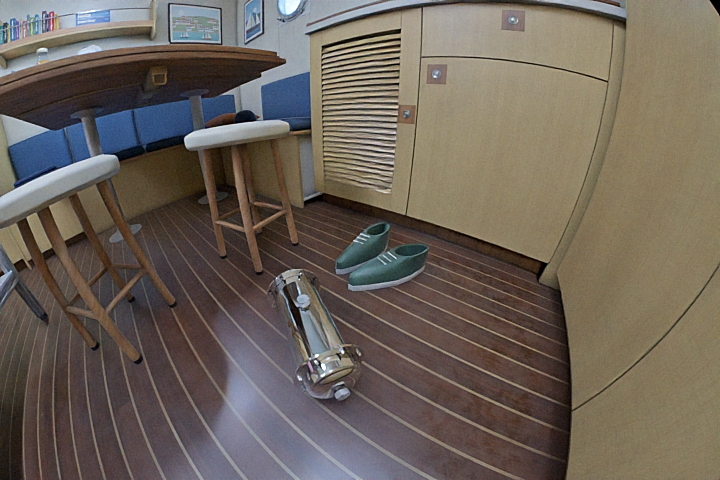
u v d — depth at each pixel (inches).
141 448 8.45
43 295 17.67
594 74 11.19
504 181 23.30
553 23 11.12
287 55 51.06
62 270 23.81
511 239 25.56
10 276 9.40
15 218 4.75
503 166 22.62
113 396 10.85
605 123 12.72
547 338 17.22
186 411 11.88
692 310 2.82
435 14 17.93
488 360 16.29
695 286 2.91
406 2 18.23
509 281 25.38
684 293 3.48
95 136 24.57
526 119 18.47
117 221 13.84
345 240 34.04
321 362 12.34
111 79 15.16
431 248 32.31
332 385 11.79
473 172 25.37
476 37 17.03
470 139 23.73
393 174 32.87
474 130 22.91
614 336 7.88
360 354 13.76
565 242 20.76
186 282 24.57
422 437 11.61
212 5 44.83
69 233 30.09
